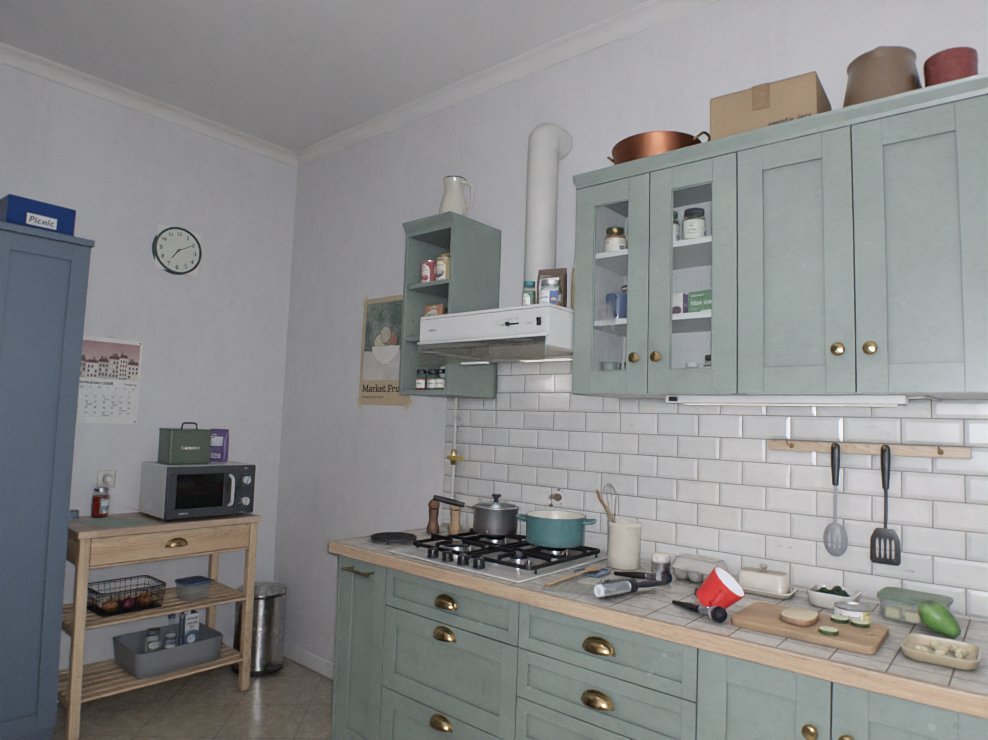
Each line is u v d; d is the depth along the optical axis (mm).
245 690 3154
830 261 1657
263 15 2547
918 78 1682
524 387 2683
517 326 2136
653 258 1989
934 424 1743
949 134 1511
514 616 1909
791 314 1718
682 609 1691
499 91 2926
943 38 1806
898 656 1363
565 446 2522
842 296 1632
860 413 1865
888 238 1580
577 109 2633
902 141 1574
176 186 3408
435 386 2676
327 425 3557
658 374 1946
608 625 1707
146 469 3103
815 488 1928
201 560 3459
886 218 1587
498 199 2874
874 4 1933
